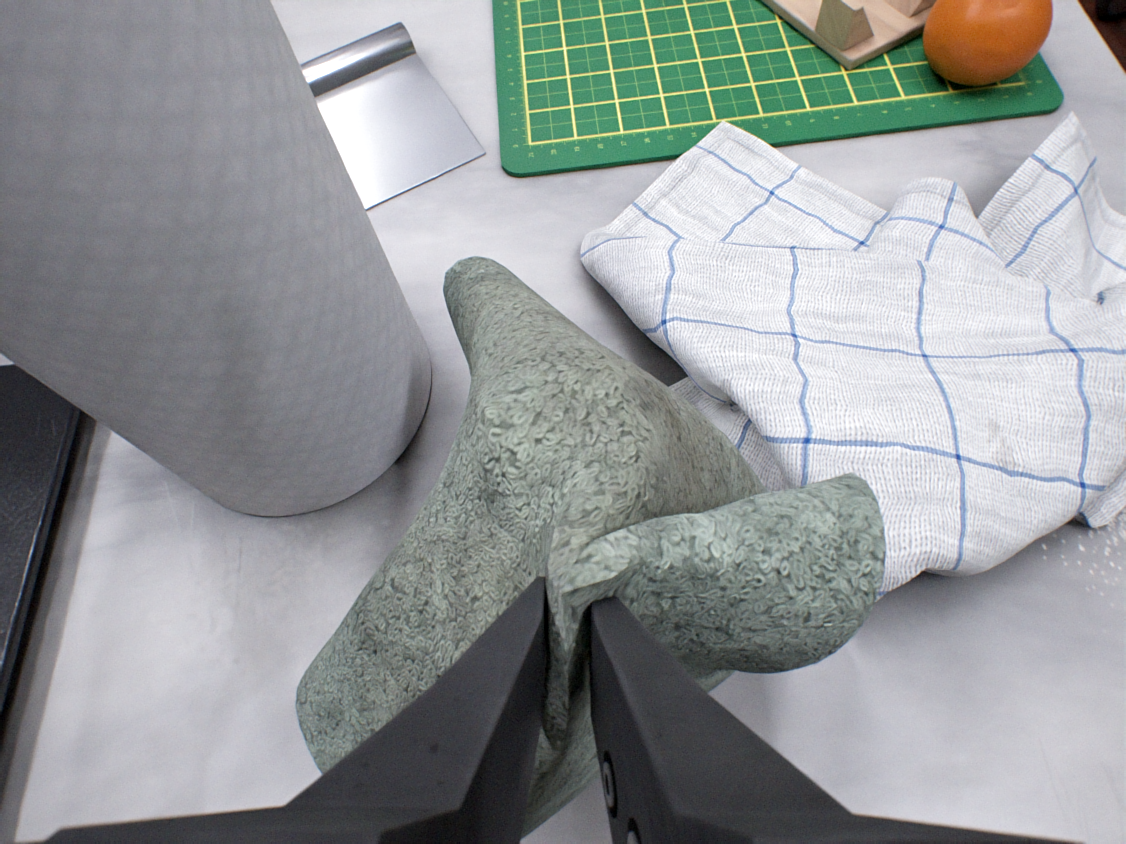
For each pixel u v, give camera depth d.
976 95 0.384
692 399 0.308
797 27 0.416
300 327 0.224
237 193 0.181
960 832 0.051
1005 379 0.266
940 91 0.387
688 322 0.288
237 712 0.274
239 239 0.188
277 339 0.219
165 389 0.213
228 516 0.312
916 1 0.399
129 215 0.163
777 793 0.068
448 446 0.319
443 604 0.147
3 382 0.334
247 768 0.265
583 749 0.155
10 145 0.140
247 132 0.177
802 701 0.259
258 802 0.259
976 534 0.242
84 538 0.313
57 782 0.268
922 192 0.322
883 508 0.242
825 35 0.401
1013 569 0.274
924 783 0.244
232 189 0.179
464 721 0.080
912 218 0.318
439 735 0.077
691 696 0.085
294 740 0.268
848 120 0.383
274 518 0.310
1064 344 0.272
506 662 0.093
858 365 0.275
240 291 0.198
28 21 0.128
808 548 0.125
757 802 0.067
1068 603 0.267
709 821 0.057
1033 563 0.274
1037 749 0.246
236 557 0.303
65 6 0.131
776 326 0.289
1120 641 0.259
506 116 0.407
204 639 0.288
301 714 0.188
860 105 0.388
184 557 0.305
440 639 0.147
